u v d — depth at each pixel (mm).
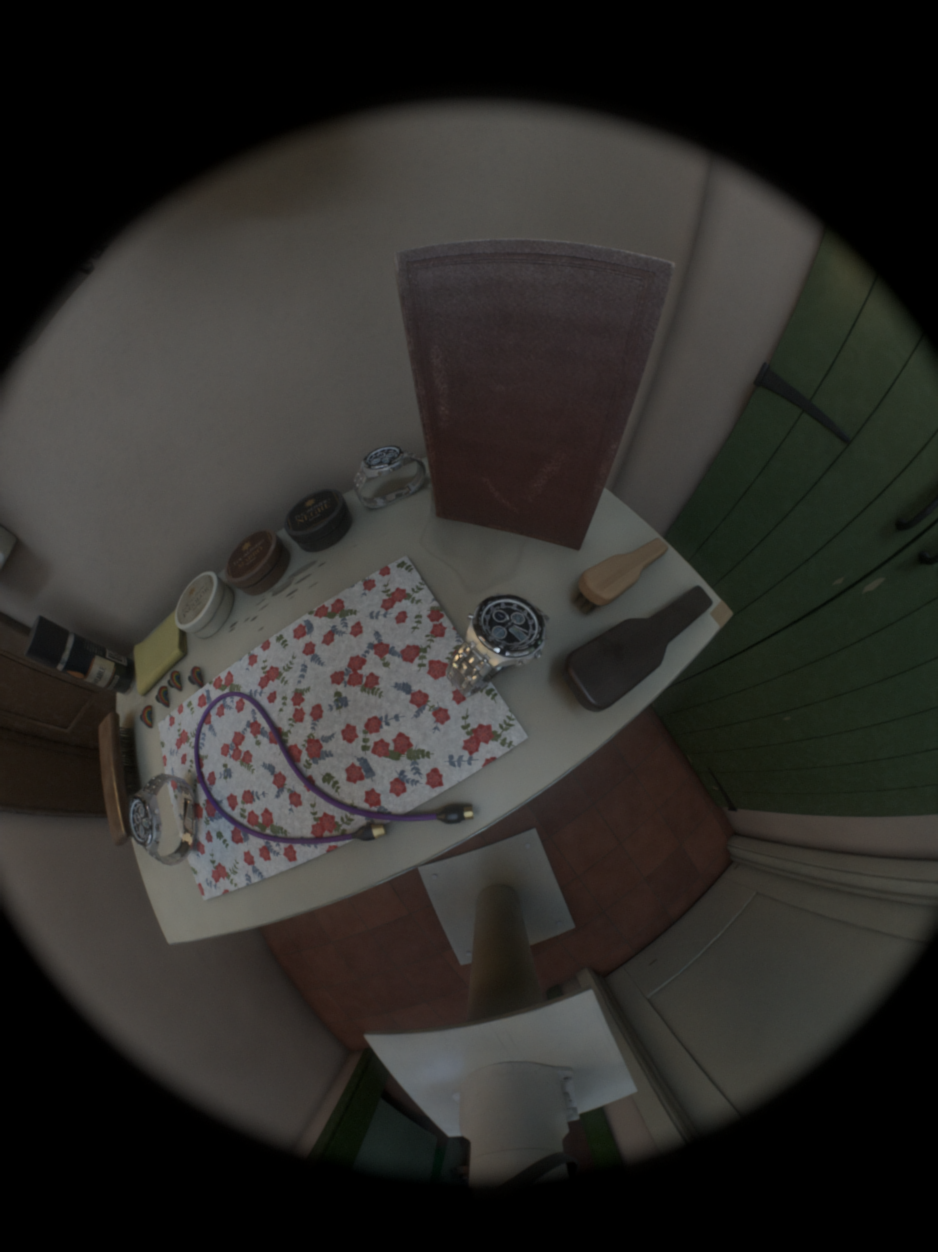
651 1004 367
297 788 184
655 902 702
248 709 210
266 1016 341
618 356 103
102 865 269
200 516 219
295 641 234
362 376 212
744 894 525
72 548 114
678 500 523
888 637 182
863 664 240
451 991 598
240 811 173
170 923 114
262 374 154
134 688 224
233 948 493
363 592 251
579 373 122
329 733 201
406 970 639
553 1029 163
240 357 128
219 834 163
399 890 783
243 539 259
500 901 659
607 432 151
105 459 99
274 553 249
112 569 168
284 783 185
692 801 847
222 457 191
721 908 549
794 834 474
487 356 128
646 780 902
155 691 222
